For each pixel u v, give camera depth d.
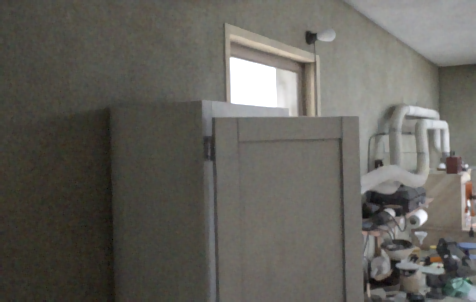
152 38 1.373
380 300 2.804
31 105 1.036
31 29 1.039
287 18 2.148
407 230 4.142
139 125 1.175
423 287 3.151
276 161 1.151
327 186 1.212
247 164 1.119
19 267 1.005
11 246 0.990
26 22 1.029
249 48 1.994
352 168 1.237
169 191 1.130
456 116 5.640
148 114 1.159
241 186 1.112
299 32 2.258
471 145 5.564
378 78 3.431
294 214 1.172
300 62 2.437
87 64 1.169
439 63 5.435
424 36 3.894
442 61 5.288
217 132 1.080
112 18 1.242
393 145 3.258
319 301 1.201
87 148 1.165
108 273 1.215
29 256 1.025
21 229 1.010
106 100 1.220
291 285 1.168
